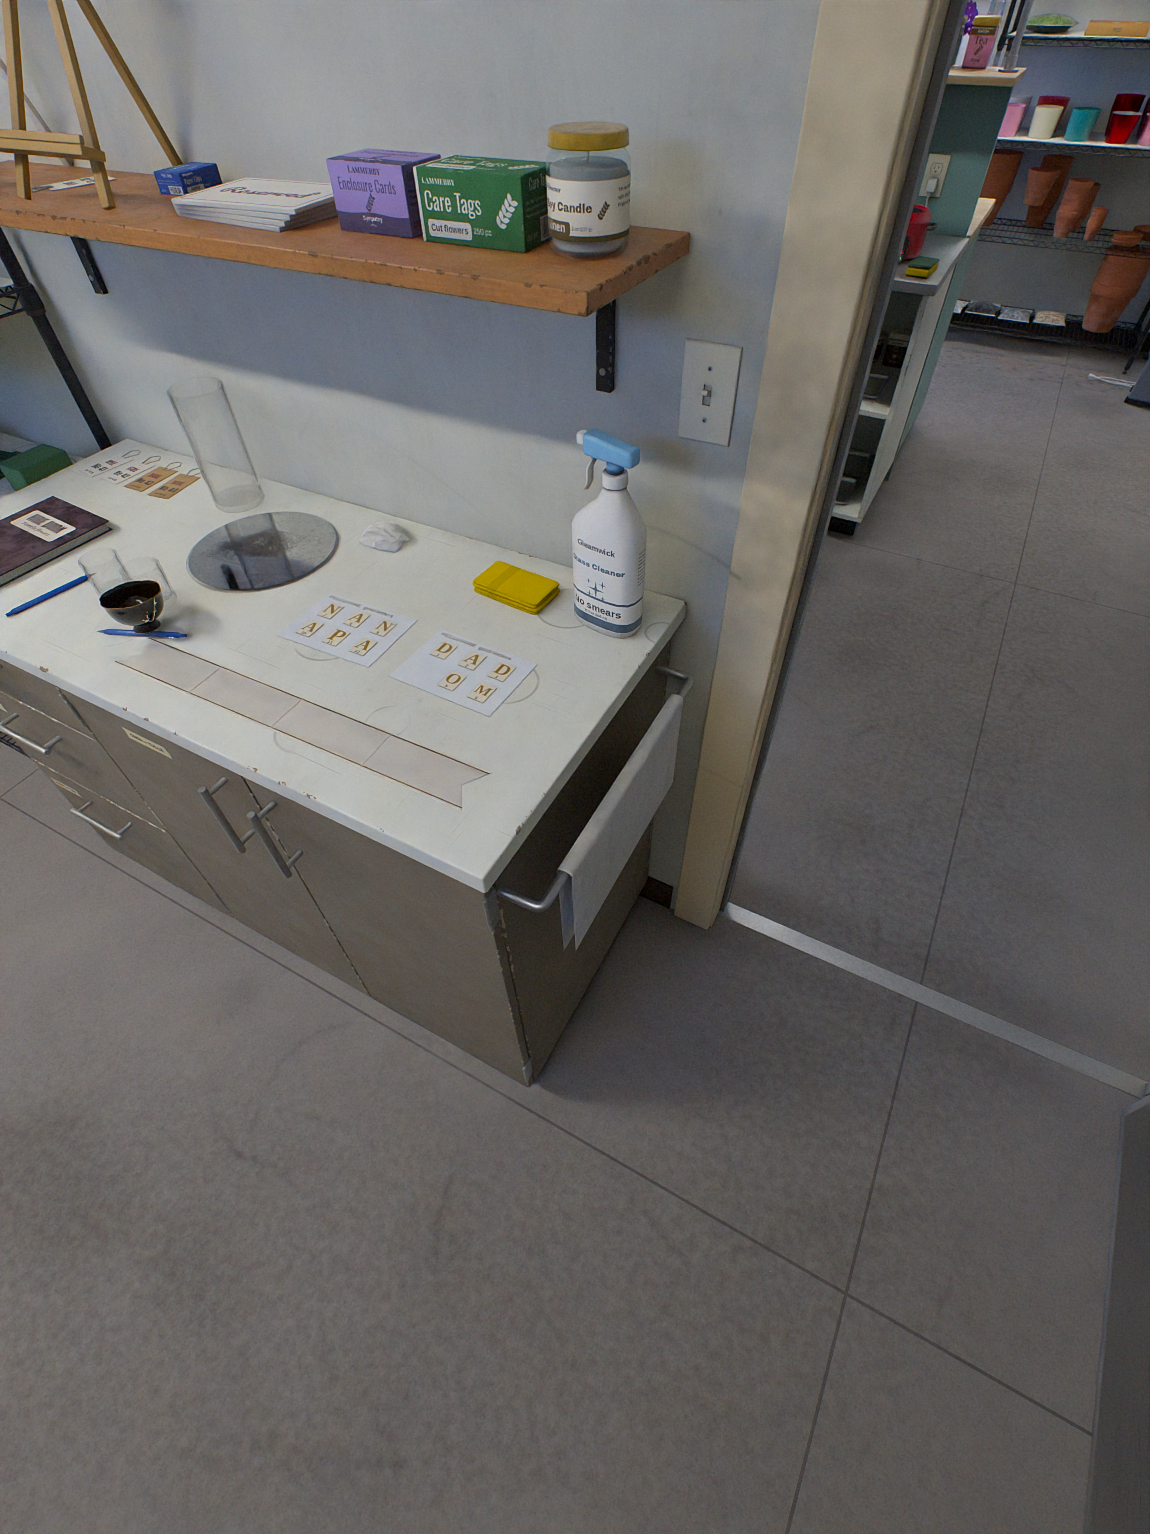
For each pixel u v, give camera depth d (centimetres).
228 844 123.4
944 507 301.2
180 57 89.6
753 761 127.9
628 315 85.2
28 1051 154.5
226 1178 137.9
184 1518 107.2
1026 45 330.7
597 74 70.7
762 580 99.2
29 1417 115.0
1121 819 191.9
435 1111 145.5
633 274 68.4
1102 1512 102.2
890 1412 114.2
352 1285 126.4
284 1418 114.7
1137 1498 97.1
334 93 83.8
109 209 87.0
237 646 103.3
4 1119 145.3
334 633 104.6
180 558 119.0
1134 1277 117.4
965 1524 105.7
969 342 429.5
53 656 102.5
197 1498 108.6
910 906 175.3
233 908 157.5
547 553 116.9
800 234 70.4
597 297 64.2
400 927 108.5
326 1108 146.2
